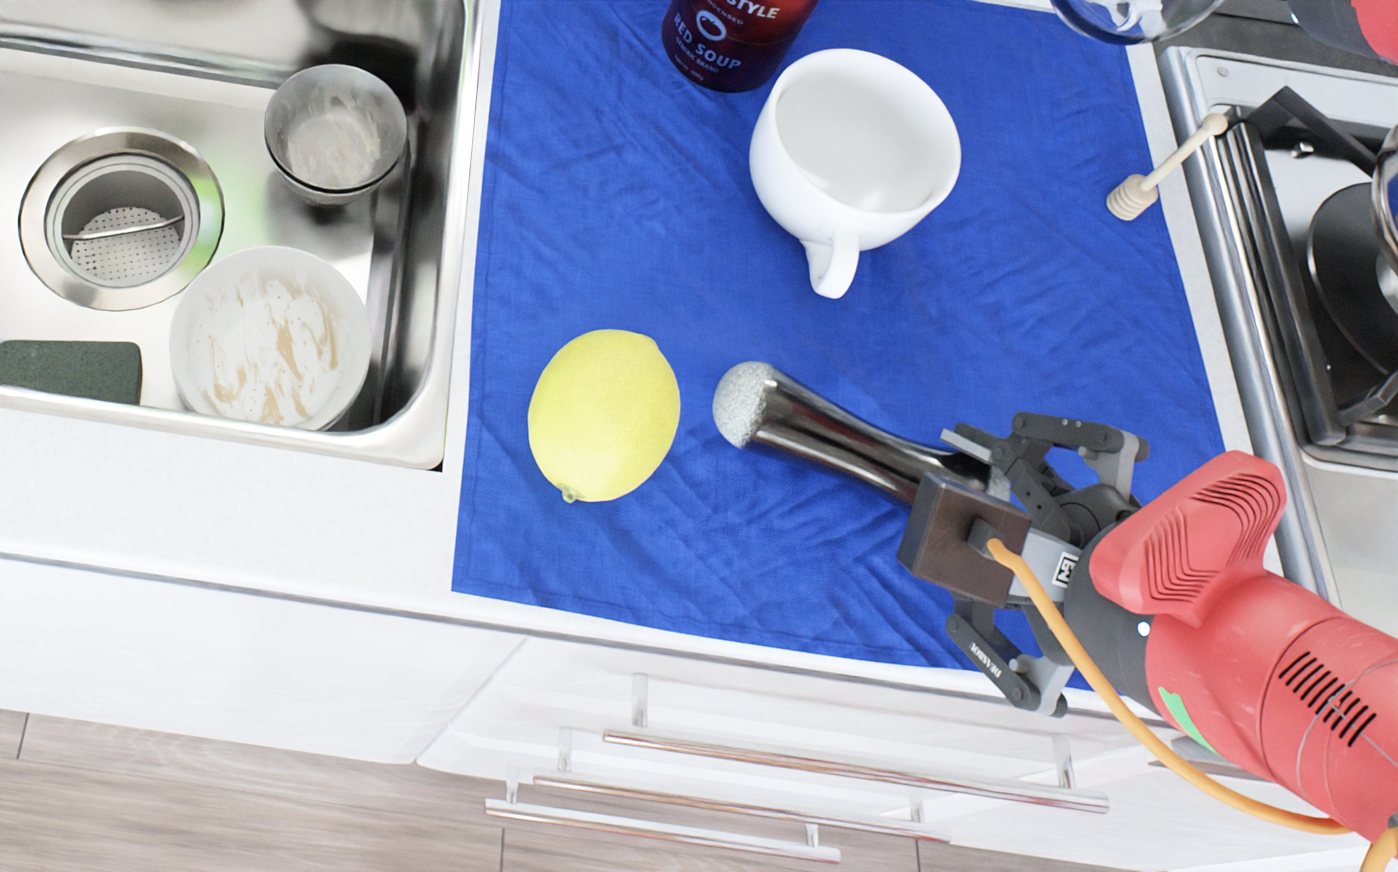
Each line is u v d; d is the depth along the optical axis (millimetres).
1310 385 811
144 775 1397
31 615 896
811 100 882
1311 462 798
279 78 1089
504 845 1395
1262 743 526
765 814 984
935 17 971
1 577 817
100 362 928
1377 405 771
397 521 737
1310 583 765
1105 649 590
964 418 803
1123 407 818
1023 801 814
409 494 745
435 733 1119
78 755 1400
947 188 798
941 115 831
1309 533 775
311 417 912
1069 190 900
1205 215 903
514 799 1162
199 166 1059
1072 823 1098
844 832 1435
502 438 767
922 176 846
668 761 1075
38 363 924
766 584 737
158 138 1069
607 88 907
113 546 714
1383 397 768
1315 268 872
